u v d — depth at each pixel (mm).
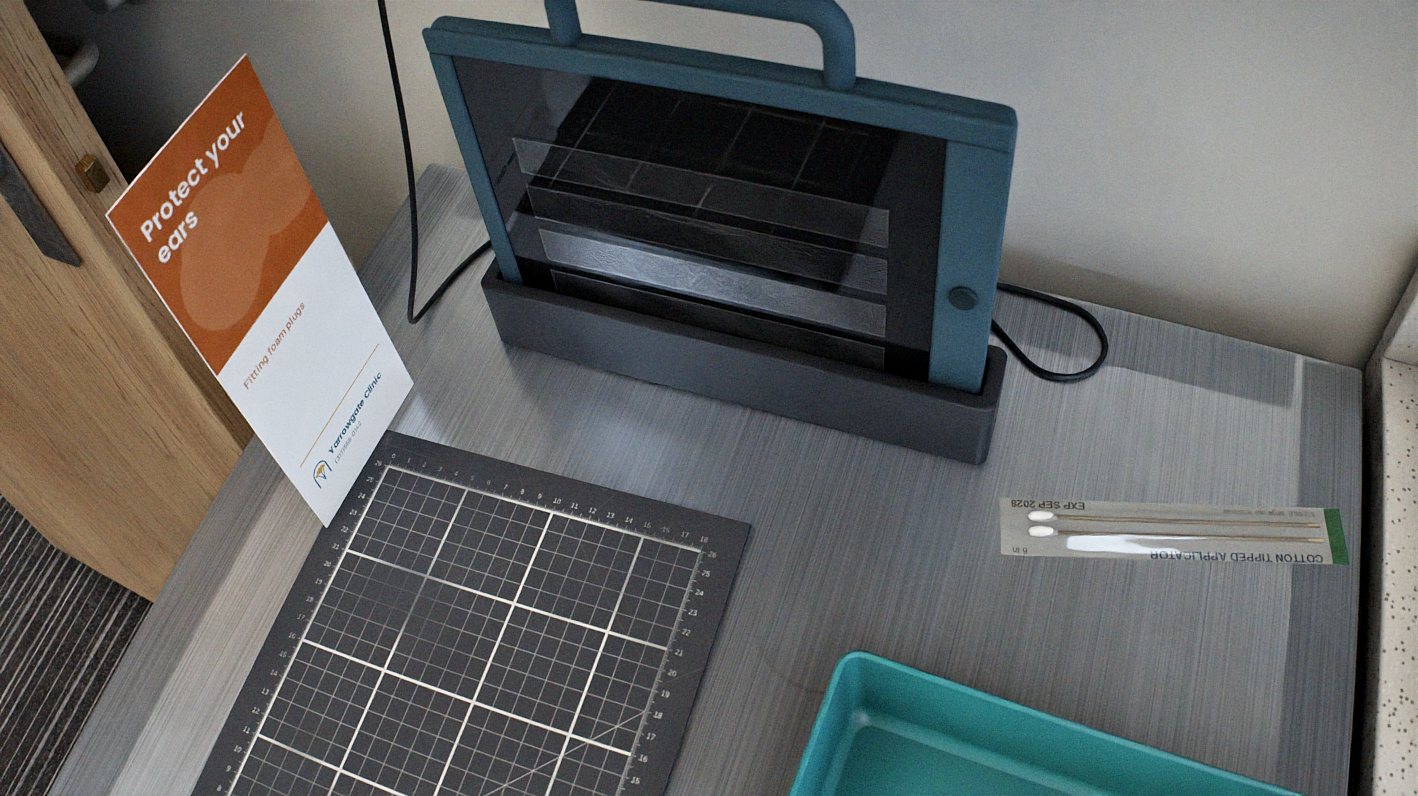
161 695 501
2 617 1575
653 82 435
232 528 555
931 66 552
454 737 477
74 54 633
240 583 535
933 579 507
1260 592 486
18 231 668
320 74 726
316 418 522
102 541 1378
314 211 489
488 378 598
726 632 501
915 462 545
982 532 519
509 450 569
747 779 460
